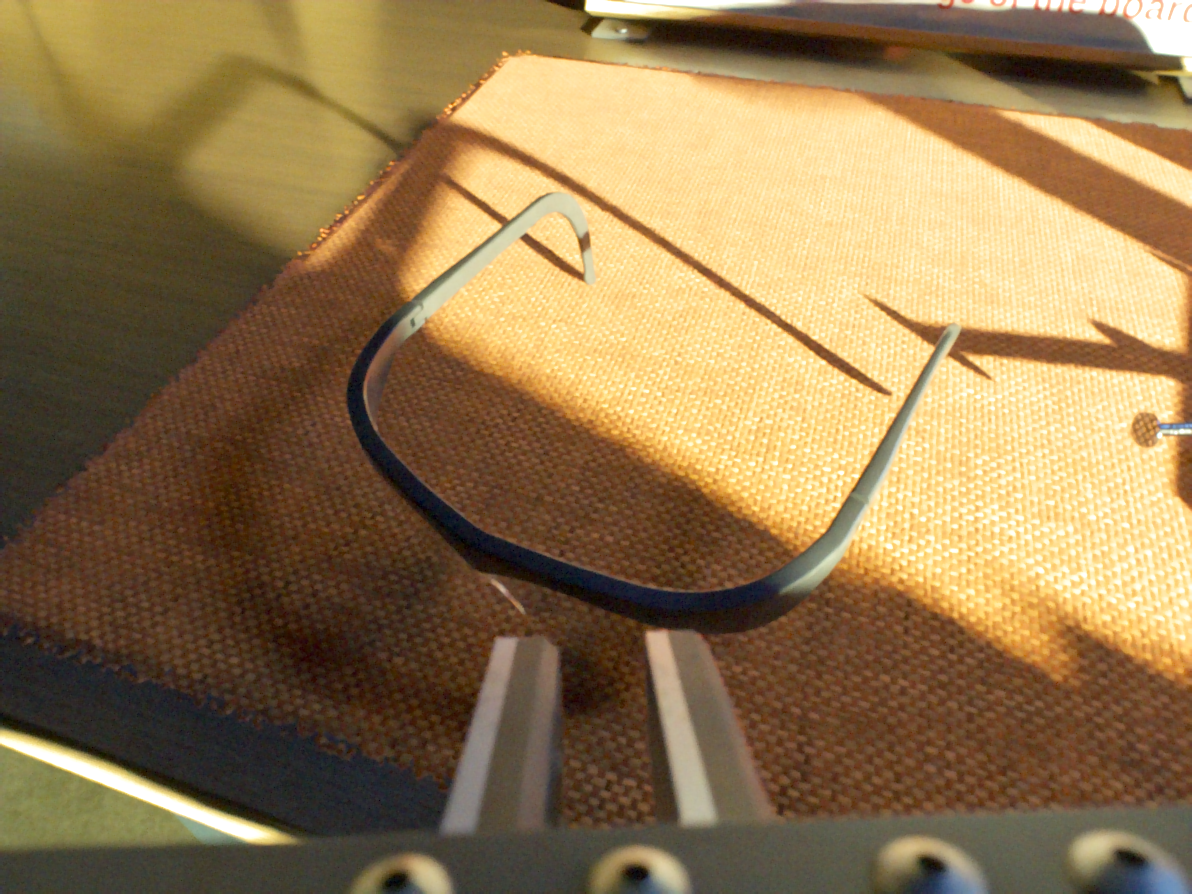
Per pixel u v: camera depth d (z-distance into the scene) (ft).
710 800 0.249
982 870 0.167
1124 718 0.746
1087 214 1.359
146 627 0.828
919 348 1.121
